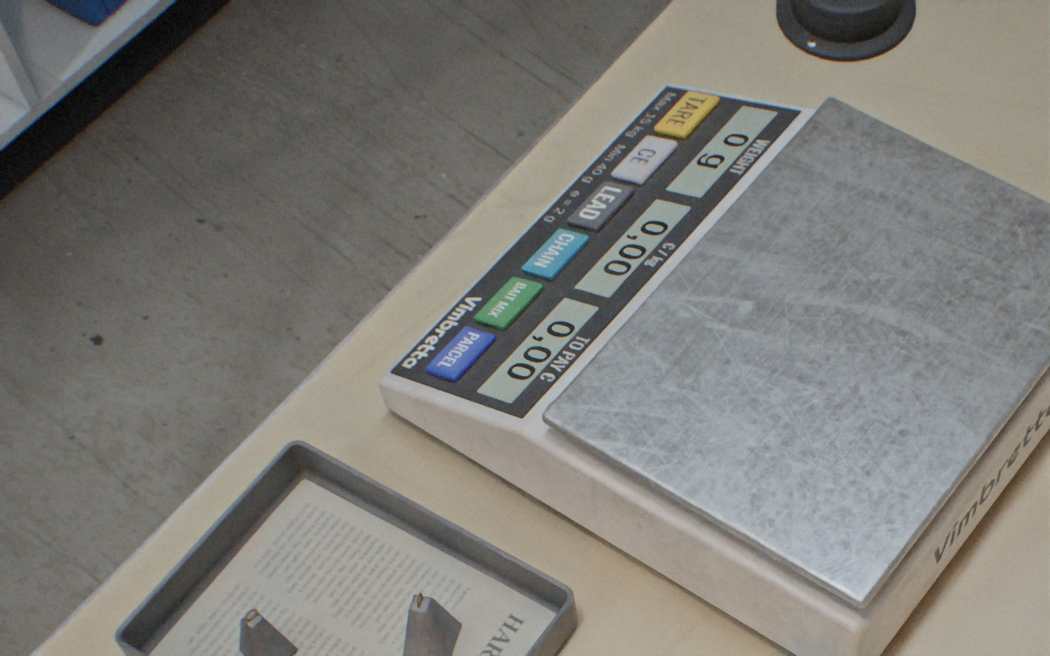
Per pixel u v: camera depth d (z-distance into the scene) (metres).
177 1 2.378
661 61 1.114
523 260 0.982
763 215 0.933
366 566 0.932
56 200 2.290
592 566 0.933
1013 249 0.918
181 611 0.919
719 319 0.899
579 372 0.907
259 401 2.132
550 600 0.914
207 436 2.108
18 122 2.213
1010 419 0.888
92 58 2.263
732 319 0.899
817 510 0.841
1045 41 1.116
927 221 0.929
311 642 0.910
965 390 0.875
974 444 0.859
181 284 2.222
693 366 0.885
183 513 0.954
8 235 2.262
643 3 2.454
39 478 2.081
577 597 0.924
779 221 0.930
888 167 0.947
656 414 0.871
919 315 0.898
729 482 0.850
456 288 1.028
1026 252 0.917
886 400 0.872
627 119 1.091
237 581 0.928
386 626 0.914
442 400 0.926
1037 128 1.081
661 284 0.911
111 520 2.051
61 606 1.996
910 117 1.087
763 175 0.946
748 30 1.126
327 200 2.287
